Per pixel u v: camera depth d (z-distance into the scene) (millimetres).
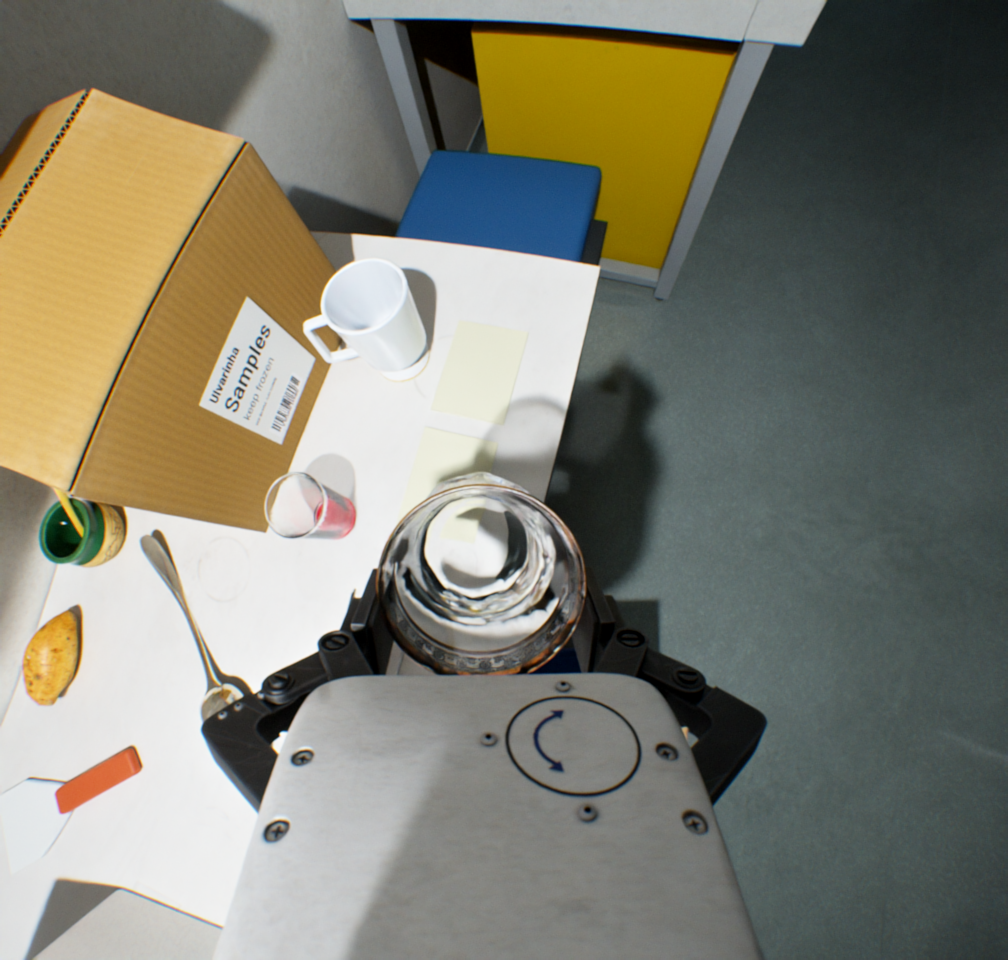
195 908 408
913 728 1121
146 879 419
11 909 427
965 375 1306
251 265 345
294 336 434
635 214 1196
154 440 304
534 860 70
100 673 472
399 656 445
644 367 1419
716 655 1231
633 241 1306
